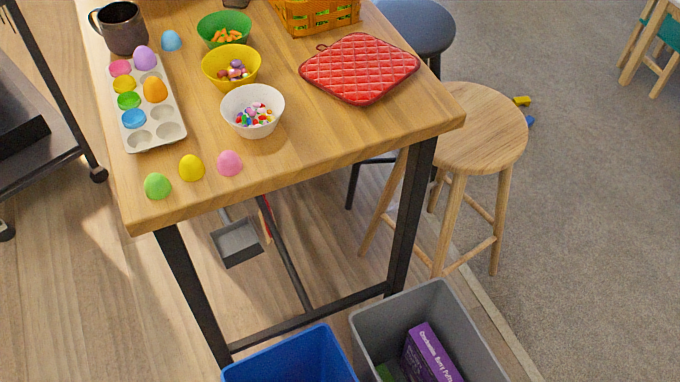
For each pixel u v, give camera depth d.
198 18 1.134
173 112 0.939
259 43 1.081
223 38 1.070
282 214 1.978
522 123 1.302
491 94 1.366
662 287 1.804
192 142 0.909
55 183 2.056
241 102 0.939
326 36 1.098
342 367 1.255
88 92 2.384
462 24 2.735
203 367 1.619
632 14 2.830
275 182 0.877
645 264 1.860
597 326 1.714
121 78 0.974
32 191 2.030
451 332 1.394
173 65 1.035
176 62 1.041
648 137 2.251
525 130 1.287
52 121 1.960
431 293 1.394
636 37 2.392
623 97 2.408
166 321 1.710
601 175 2.115
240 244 1.890
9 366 1.605
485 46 2.623
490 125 1.299
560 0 2.896
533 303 1.764
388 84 0.969
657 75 2.512
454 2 2.861
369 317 1.336
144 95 0.934
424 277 1.822
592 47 2.637
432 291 1.387
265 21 1.128
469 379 1.373
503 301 1.768
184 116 0.948
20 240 1.891
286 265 1.547
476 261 1.863
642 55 2.317
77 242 1.890
